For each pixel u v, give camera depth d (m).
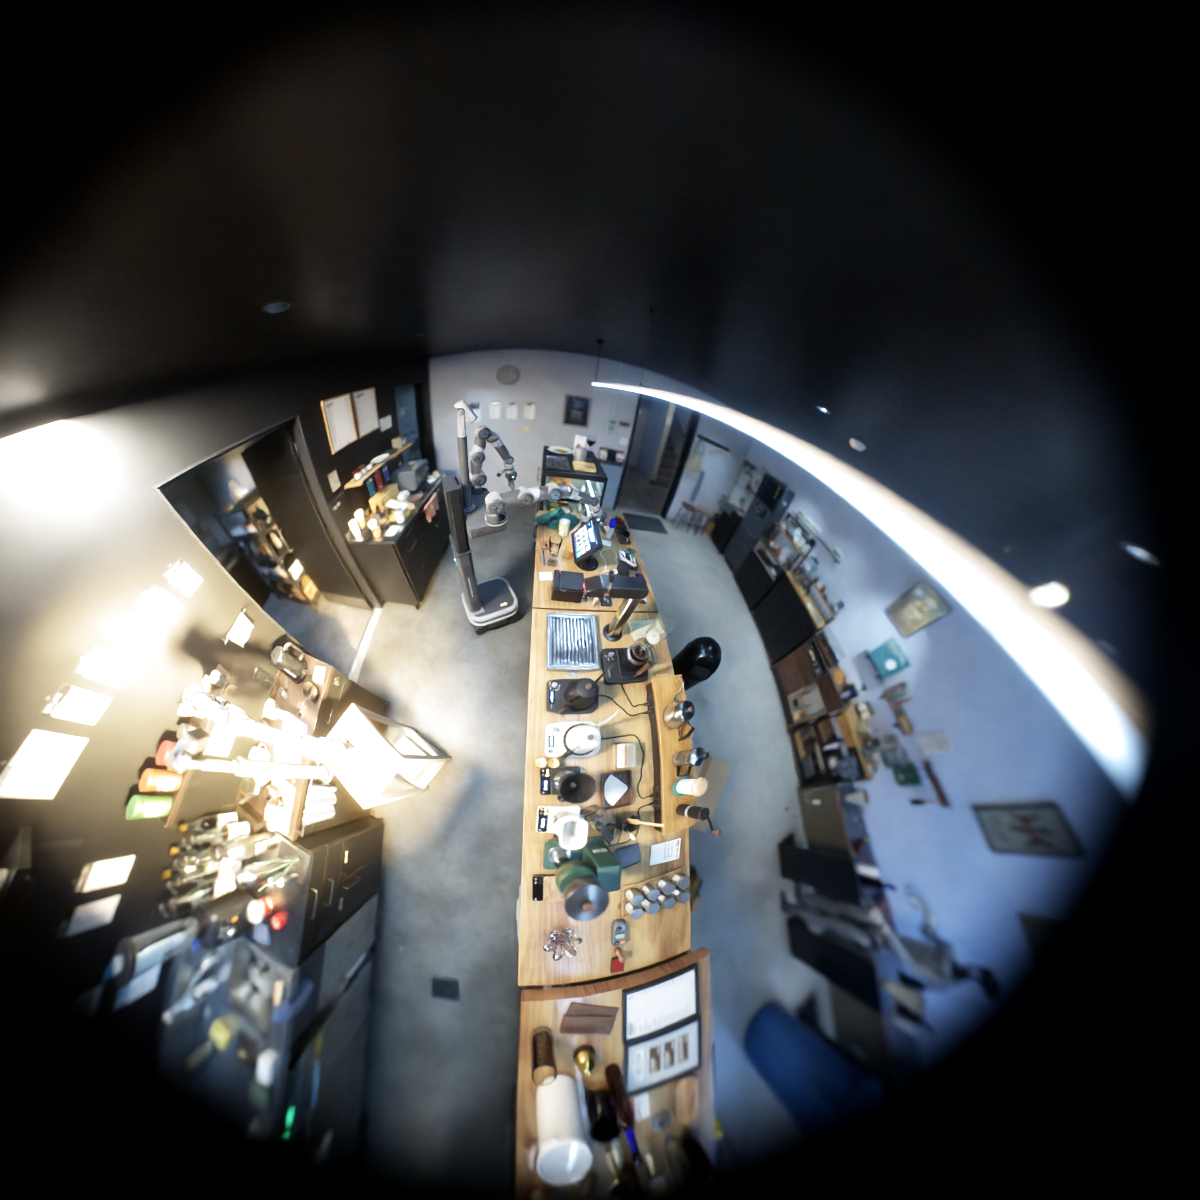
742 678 1.737
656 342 0.812
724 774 0.773
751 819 0.637
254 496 0.891
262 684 0.537
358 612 2.047
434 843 0.728
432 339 1.016
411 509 1.810
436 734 1.402
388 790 0.955
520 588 2.467
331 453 1.064
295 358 0.371
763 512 2.155
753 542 2.424
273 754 0.389
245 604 0.508
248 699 0.414
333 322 0.282
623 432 2.716
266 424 0.438
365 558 1.648
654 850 0.371
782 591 1.778
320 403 0.759
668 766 0.602
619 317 0.592
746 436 2.251
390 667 1.720
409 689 1.621
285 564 1.511
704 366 0.892
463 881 0.531
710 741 1.333
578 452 1.701
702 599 2.513
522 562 2.724
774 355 0.287
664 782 0.554
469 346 1.537
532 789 0.626
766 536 2.140
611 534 1.635
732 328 0.295
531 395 2.406
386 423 1.634
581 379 2.197
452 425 2.679
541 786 0.625
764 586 2.118
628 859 0.359
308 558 1.511
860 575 0.758
